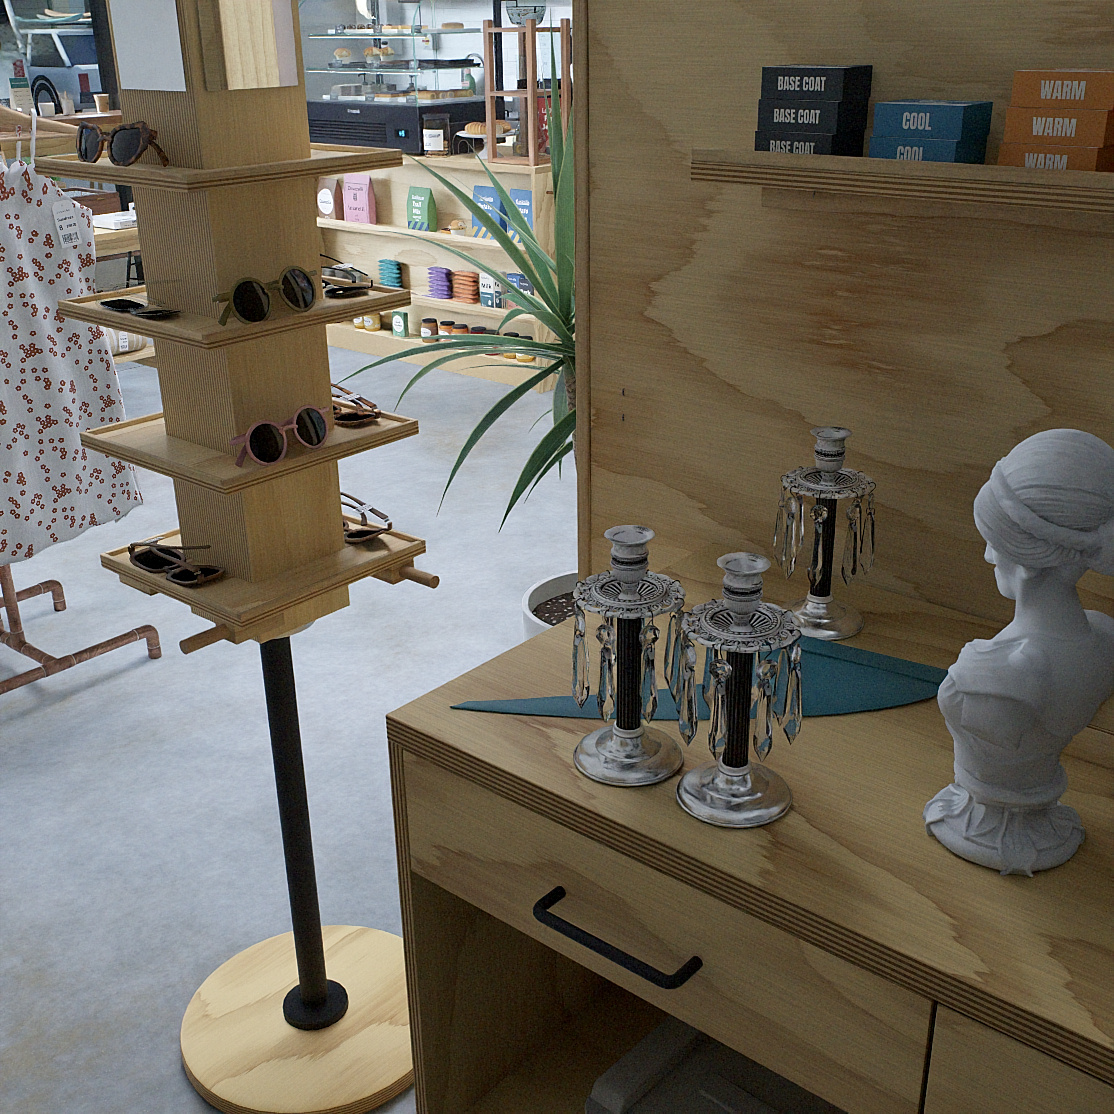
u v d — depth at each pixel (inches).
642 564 37.55
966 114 41.30
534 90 193.96
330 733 111.61
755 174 45.30
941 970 31.43
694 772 38.89
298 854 73.44
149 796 102.94
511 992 52.10
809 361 51.19
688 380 55.31
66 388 107.01
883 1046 33.40
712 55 49.80
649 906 37.62
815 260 49.65
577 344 58.52
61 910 89.89
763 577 53.31
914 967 31.93
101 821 99.82
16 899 91.09
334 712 114.97
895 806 37.87
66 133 101.79
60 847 96.75
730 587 35.41
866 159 42.50
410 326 234.19
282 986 80.49
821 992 34.23
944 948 32.13
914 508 50.18
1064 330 44.33
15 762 107.93
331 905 90.00
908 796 38.35
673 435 56.76
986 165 40.09
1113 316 43.14
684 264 53.61
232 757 108.20
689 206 52.58
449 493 167.21
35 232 102.06
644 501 59.03
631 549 37.23
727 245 51.99
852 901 33.87
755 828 36.95
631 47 52.04
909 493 50.12
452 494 166.84
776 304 51.36
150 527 157.46
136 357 195.77
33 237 102.11
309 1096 72.25
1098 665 32.97
